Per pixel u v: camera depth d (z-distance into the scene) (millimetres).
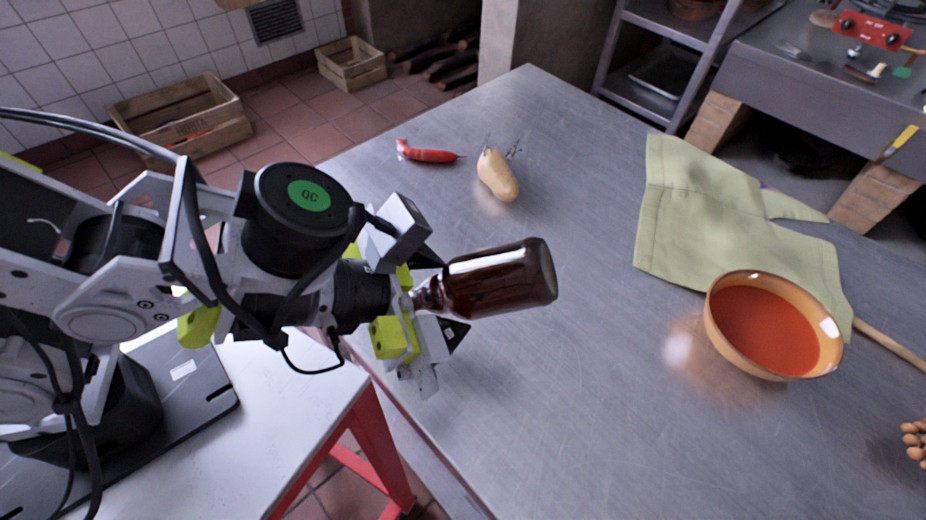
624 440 468
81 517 379
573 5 1926
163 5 1956
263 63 2413
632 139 797
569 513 424
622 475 447
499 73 1953
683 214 673
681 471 450
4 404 294
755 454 463
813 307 522
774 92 1625
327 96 2425
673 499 434
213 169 2029
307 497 1209
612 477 445
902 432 481
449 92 2481
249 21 2229
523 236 645
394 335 337
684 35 1770
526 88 895
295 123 2264
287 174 262
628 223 666
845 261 631
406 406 485
